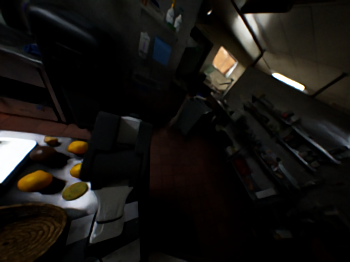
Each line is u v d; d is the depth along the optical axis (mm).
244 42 3481
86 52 766
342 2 1034
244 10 2029
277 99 2432
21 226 273
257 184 2473
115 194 184
